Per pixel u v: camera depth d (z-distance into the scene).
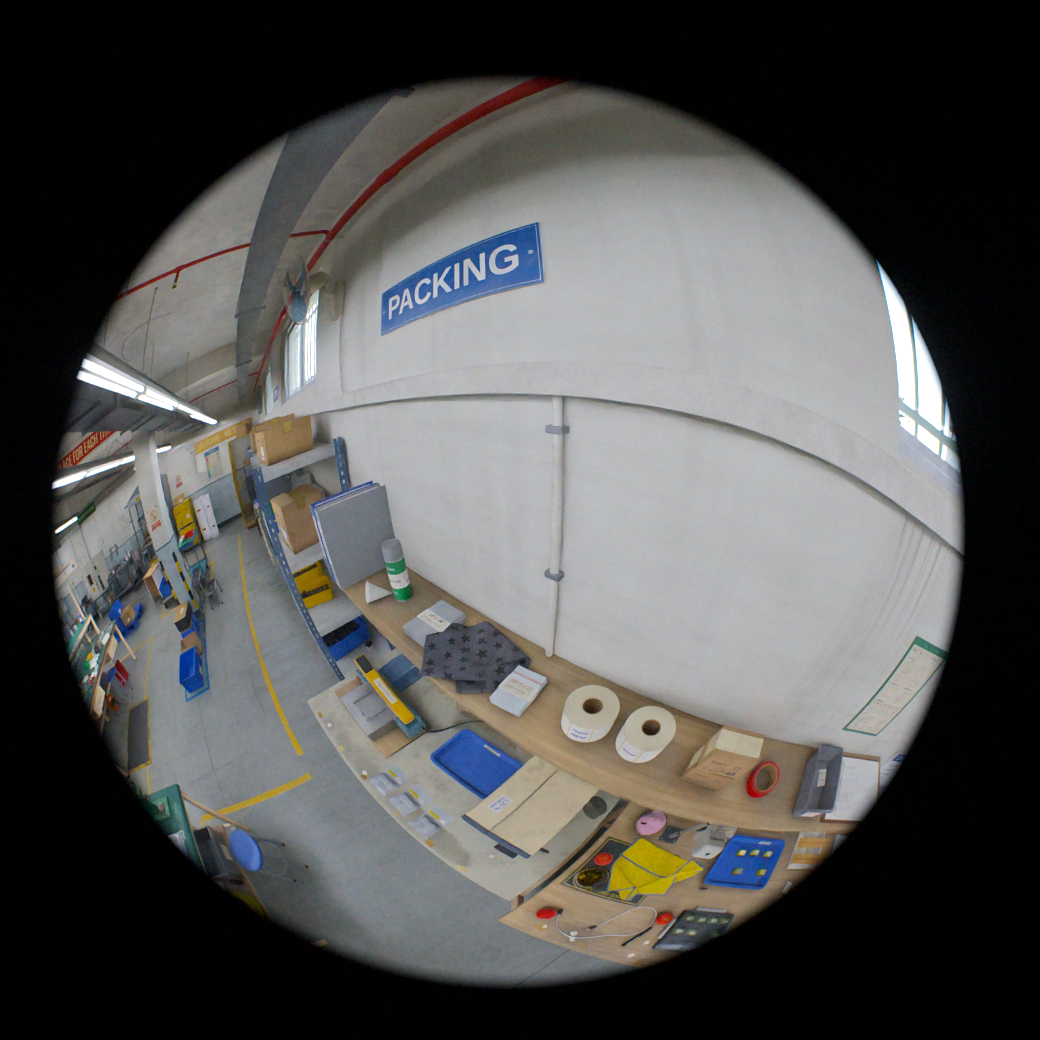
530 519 0.682
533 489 0.646
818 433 0.209
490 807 0.611
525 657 0.762
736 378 0.302
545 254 0.389
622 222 0.262
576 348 0.458
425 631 0.838
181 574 2.074
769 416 0.264
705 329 0.298
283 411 2.279
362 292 0.787
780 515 0.324
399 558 0.937
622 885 0.315
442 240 0.494
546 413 0.555
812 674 0.294
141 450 1.123
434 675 0.717
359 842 0.818
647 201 0.198
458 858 0.537
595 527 0.580
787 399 0.251
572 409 0.517
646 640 0.584
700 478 0.409
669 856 0.381
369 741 1.017
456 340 0.618
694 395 0.334
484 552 0.832
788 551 0.325
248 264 0.435
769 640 0.378
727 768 0.300
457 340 0.616
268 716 1.552
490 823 0.555
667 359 0.367
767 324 0.215
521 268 0.429
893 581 0.121
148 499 1.417
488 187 0.328
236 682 1.732
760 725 0.402
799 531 0.302
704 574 0.454
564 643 0.758
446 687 0.699
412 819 0.690
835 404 0.180
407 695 1.285
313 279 0.710
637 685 0.640
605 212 0.263
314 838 0.698
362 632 1.796
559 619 0.737
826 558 0.265
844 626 0.233
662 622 0.544
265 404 3.761
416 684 1.351
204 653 1.868
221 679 1.676
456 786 0.867
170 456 3.231
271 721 1.519
